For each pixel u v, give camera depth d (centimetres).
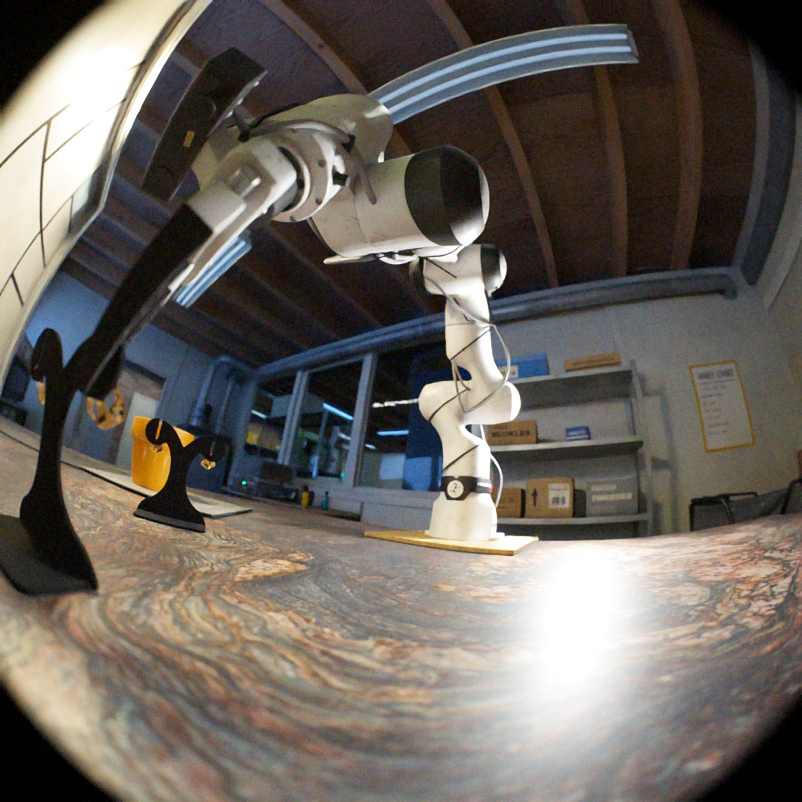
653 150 101.0
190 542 20.8
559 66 64.6
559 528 160.7
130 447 443.3
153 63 18.3
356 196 22.7
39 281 38.0
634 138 100.0
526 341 222.2
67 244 45.0
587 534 149.9
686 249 143.1
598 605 15.1
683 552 26.2
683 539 37.2
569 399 181.5
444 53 83.8
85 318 229.8
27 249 24.2
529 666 8.6
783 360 94.4
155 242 7.4
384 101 98.1
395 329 300.3
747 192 81.3
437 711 5.9
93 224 159.1
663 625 9.0
